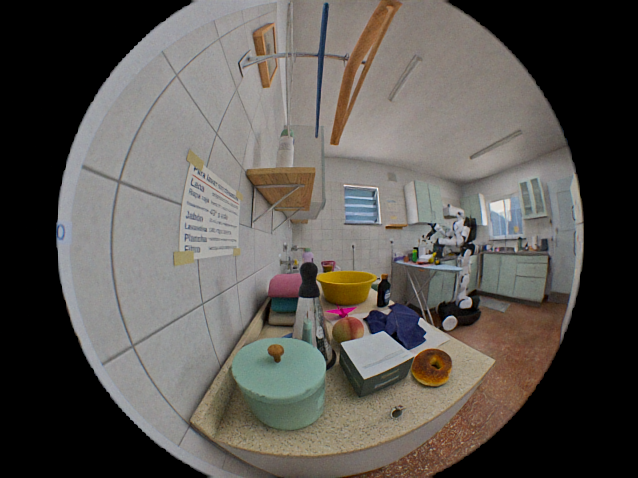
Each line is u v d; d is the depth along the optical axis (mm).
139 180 68
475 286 1943
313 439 72
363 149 2031
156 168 89
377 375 161
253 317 416
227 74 149
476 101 533
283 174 397
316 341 255
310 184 480
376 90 937
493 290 1434
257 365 138
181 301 134
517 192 1088
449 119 993
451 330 1184
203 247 202
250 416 99
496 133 727
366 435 71
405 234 2379
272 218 771
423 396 115
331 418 114
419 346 264
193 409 55
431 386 129
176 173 126
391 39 350
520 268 888
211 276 222
